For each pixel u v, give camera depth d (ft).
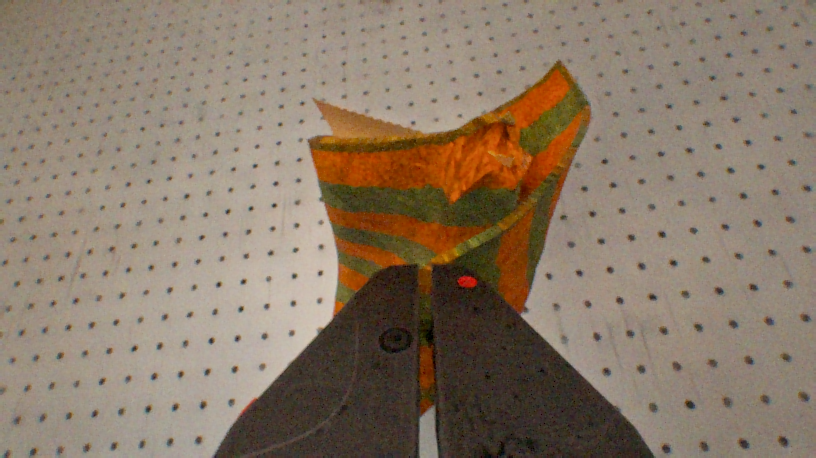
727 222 0.814
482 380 0.197
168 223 1.015
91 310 0.942
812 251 0.768
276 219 0.973
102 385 0.861
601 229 0.846
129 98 1.235
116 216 1.049
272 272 0.915
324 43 1.211
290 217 0.970
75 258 1.011
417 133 0.334
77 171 1.137
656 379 0.716
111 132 1.183
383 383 0.198
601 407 0.179
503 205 0.369
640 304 0.773
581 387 0.191
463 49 1.119
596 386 0.725
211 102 1.175
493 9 1.168
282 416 0.180
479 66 1.084
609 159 0.912
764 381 0.692
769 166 0.851
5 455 0.831
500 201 0.352
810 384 0.681
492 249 0.402
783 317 0.728
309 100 1.122
